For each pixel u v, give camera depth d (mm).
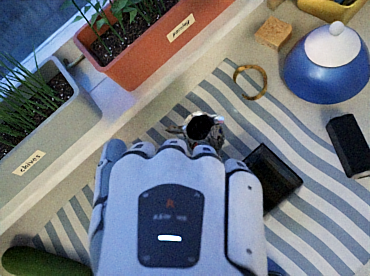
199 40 463
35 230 572
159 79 460
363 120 467
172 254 104
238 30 595
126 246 108
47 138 410
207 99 560
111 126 458
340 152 441
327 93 457
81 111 415
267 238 448
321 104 480
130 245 108
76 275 477
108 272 100
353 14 518
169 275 97
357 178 423
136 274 98
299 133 488
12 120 403
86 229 540
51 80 440
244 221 120
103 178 170
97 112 444
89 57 402
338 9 492
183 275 98
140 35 419
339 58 420
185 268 100
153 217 118
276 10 586
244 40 583
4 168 397
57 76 440
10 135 426
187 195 128
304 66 454
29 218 586
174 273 98
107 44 432
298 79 472
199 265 101
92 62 397
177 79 597
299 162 472
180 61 460
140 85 466
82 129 446
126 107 460
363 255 405
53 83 437
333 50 417
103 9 427
